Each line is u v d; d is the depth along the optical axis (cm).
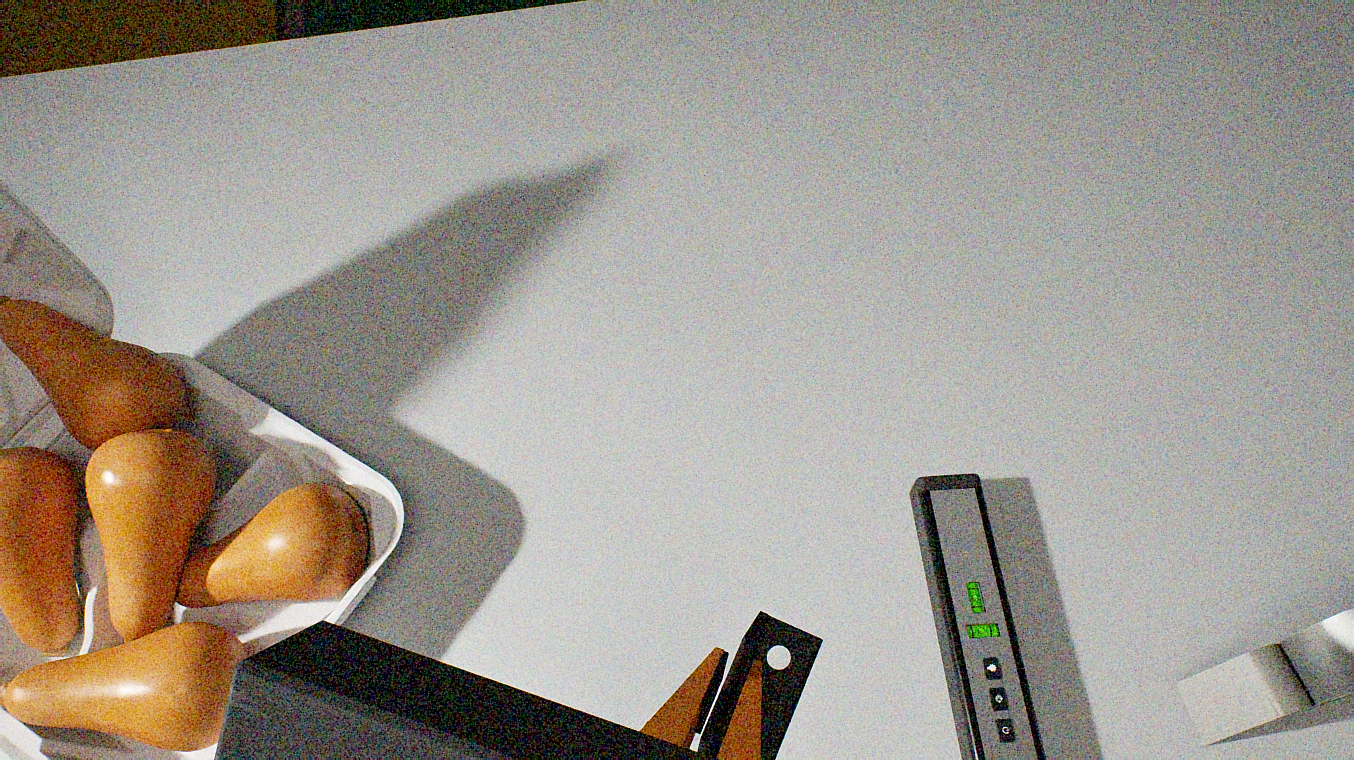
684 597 63.4
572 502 66.3
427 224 77.2
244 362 71.0
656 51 86.6
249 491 63.5
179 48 115.3
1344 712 60.6
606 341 72.4
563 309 73.6
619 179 79.6
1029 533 65.8
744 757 33.3
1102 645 62.4
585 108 83.2
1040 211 78.8
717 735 38.2
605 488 66.9
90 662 54.7
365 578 58.9
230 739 16.8
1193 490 67.5
